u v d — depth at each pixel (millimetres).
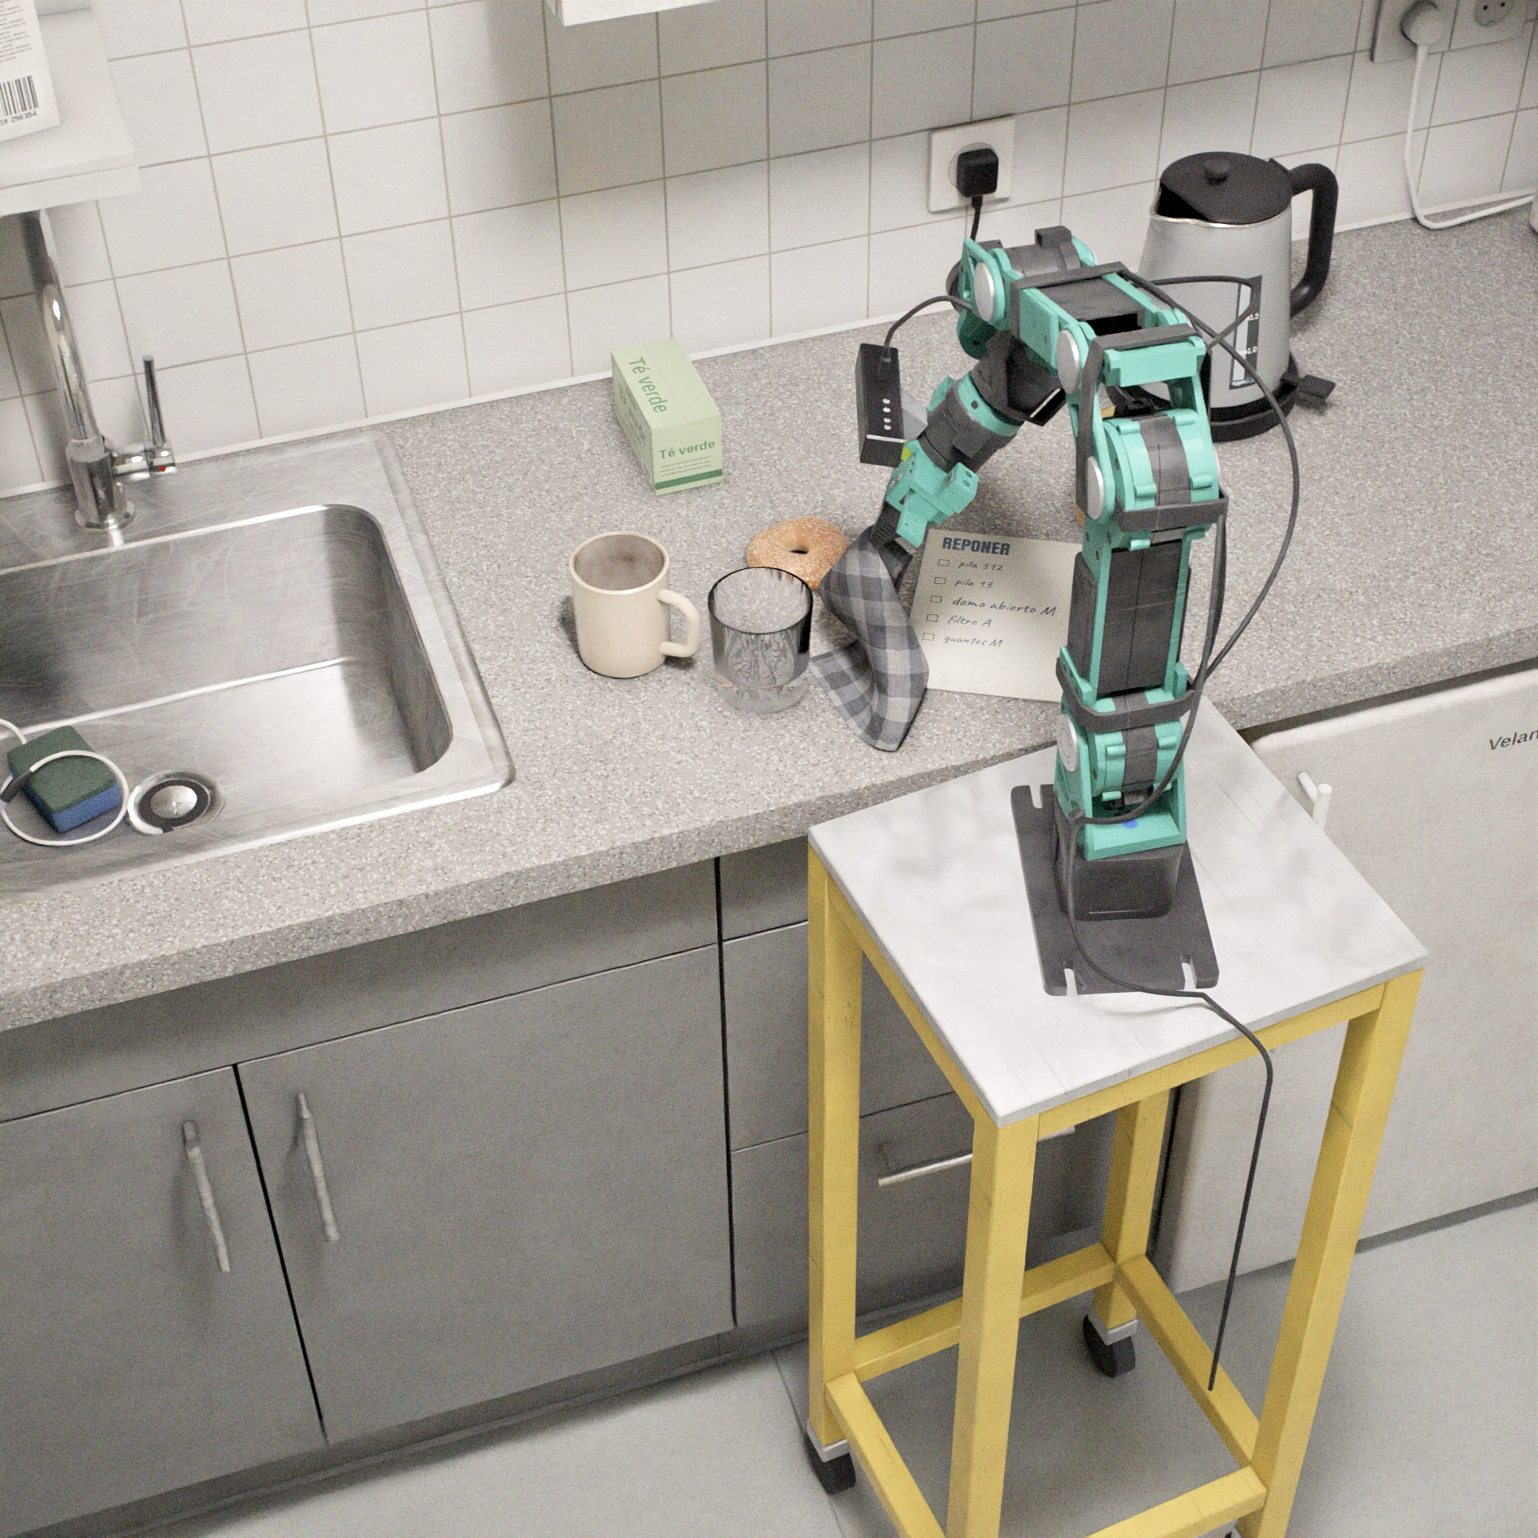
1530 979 2524
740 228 2383
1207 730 2046
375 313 2319
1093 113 2424
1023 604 2188
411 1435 2619
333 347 2329
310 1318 2328
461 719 2092
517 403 2415
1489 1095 2645
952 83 2352
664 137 2293
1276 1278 2778
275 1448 2446
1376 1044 1922
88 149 1883
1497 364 2441
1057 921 1884
